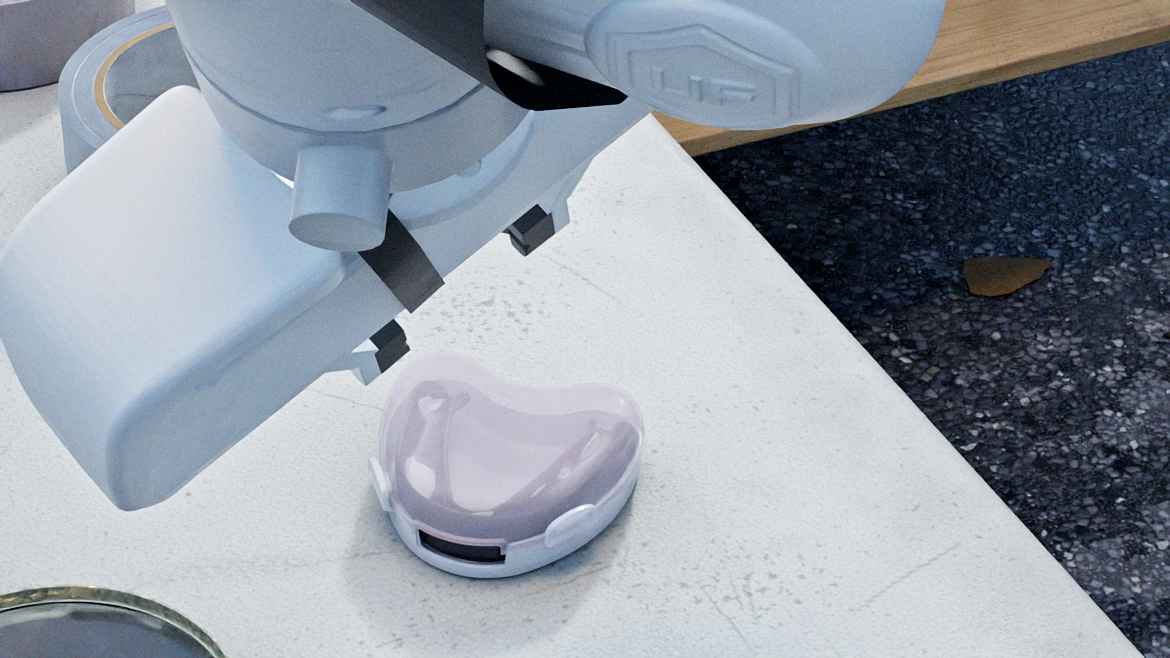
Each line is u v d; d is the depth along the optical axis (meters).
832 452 0.844
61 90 0.911
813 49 0.430
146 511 0.816
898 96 1.896
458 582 0.795
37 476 0.827
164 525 0.811
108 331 0.559
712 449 0.844
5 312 0.576
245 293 0.559
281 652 0.771
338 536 0.809
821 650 0.776
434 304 0.898
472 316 0.894
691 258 0.921
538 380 0.868
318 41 0.485
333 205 0.520
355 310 0.612
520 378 0.869
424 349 0.879
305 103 0.509
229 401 0.602
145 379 0.555
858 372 0.875
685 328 0.891
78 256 0.564
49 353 0.568
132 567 0.797
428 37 0.448
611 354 0.880
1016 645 0.780
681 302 0.902
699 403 0.861
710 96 0.444
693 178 0.959
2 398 0.855
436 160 0.537
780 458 0.841
